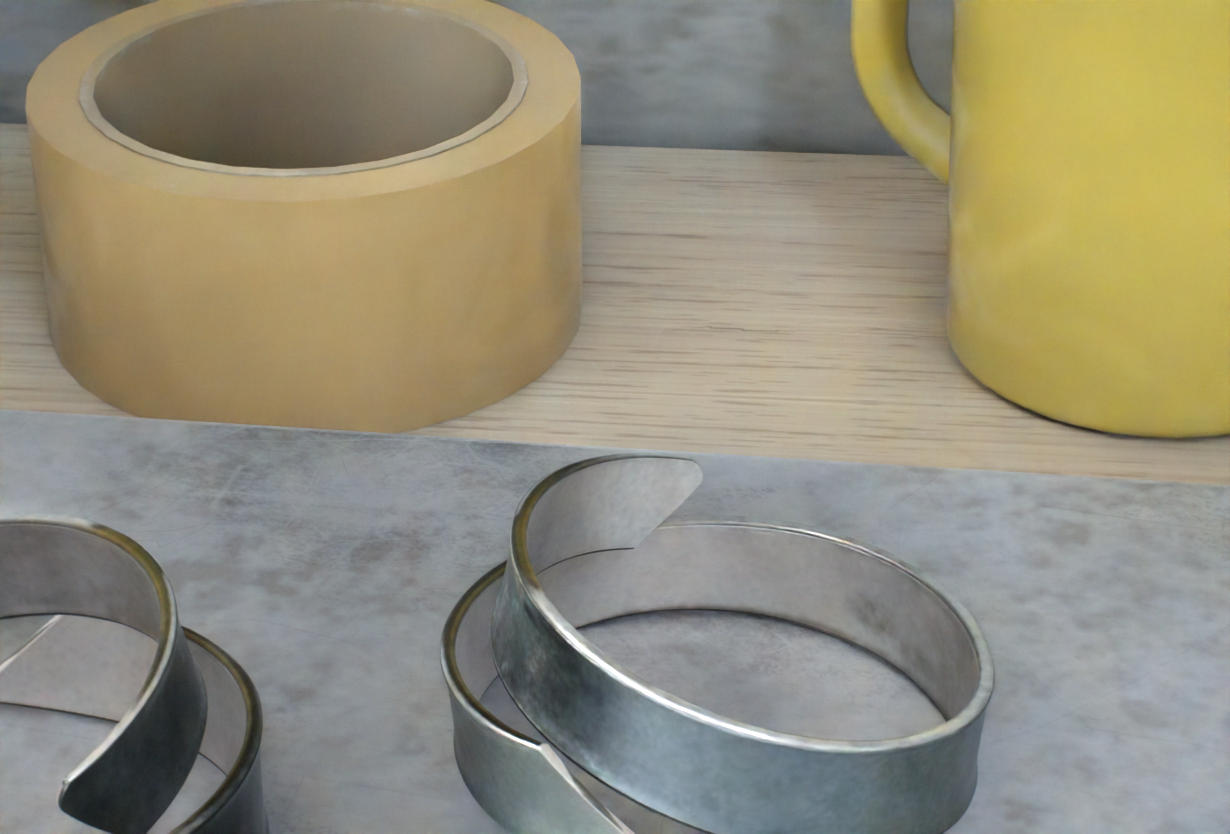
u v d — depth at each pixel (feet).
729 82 2.107
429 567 1.374
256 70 1.953
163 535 1.398
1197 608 1.342
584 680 1.142
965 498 1.423
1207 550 1.383
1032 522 1.405
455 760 1.247
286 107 1.972
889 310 1.906
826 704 1.280
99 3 2.123
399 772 1.241
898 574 1.280
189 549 1.388
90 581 1.226
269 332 1.730
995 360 1.791
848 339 1.873
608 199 2.045
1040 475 1.443
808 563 1.311
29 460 1.457
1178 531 1.397
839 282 1.939
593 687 1.140
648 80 2.112
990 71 1.710
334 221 1.698
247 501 1.424
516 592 1.178
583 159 2.100
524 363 1.814
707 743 1.125
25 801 1.225
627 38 2.098
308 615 1.340
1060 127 1.683
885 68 1.923
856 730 1.264
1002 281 1.761
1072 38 1.652
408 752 1.252
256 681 1.297
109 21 1.912
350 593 1.356
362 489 1.433
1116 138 1.668
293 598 1.352
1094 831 1.205
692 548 1.319
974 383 1.825
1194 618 1.335
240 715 1.212
